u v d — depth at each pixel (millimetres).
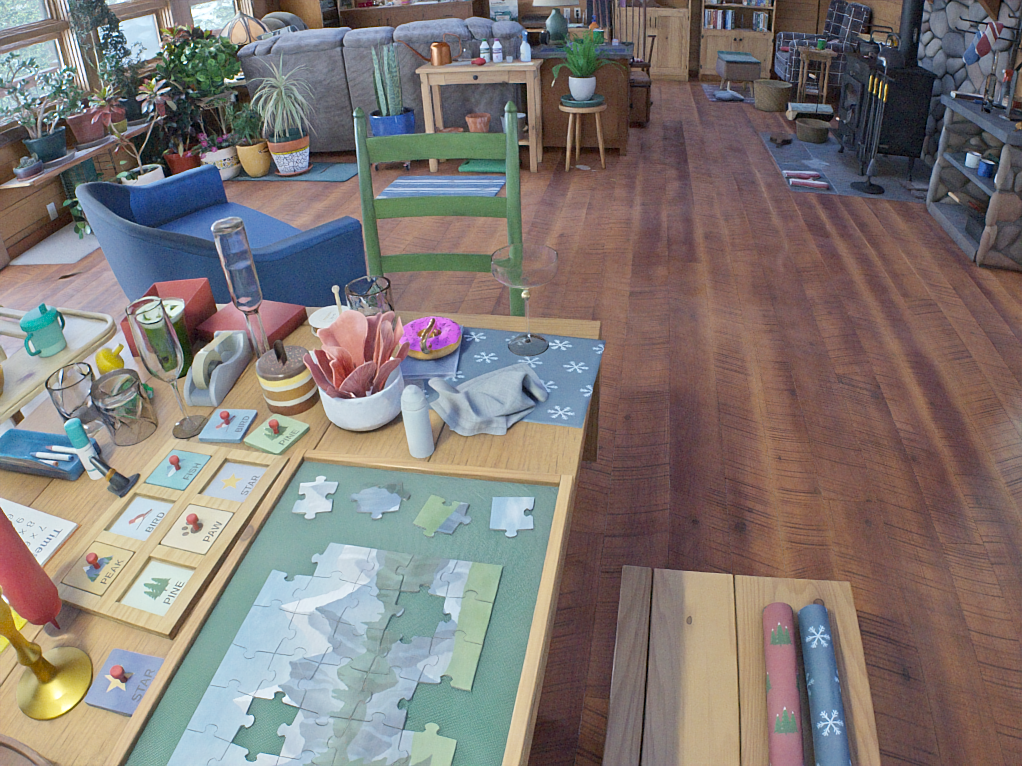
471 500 813
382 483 845
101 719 575
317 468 873
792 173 4122
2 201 3630
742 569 1626
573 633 1506
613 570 1654
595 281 2967
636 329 2611
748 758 807
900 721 1233
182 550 752
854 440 2000
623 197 3859
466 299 2882
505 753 540
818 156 4531
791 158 4478
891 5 4998
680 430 2092
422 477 851
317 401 1010
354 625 664
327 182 4408
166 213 2708
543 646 641
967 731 1182
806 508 1780
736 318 2651
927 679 1305
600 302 2805
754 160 4448
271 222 2557
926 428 2021
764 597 1026
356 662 627
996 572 1518
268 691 599
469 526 778
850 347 2440
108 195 2447
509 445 909
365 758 544
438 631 656
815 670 865
